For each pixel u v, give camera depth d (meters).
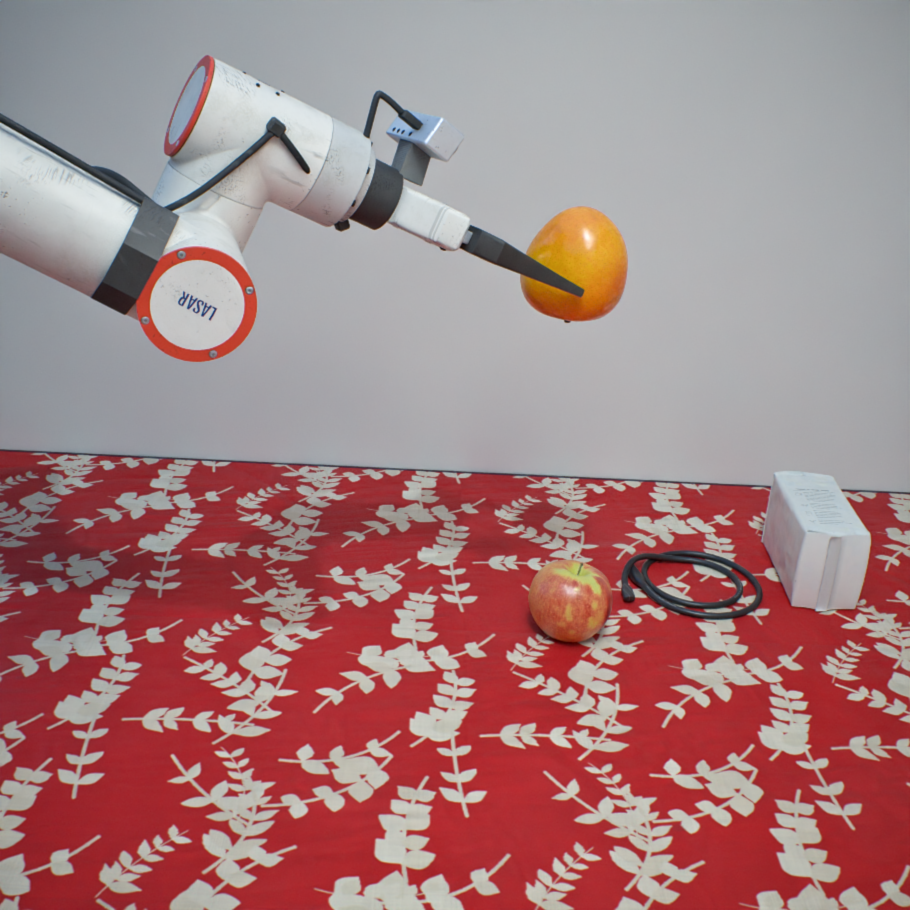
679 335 1.432
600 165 1.349
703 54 1.299
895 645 1.173
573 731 1.018
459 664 1.104
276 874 0.843
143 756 0.956
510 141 1.338
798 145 1.339
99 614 1.149
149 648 1.100
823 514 1.230
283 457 1.497
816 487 1.293
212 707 1.022
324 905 0.818
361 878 0.844
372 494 1.430
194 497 1.396
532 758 0.981
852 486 1.514
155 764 0.947
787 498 1.272
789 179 1.355
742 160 1.347
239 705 1.027
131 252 0.755
